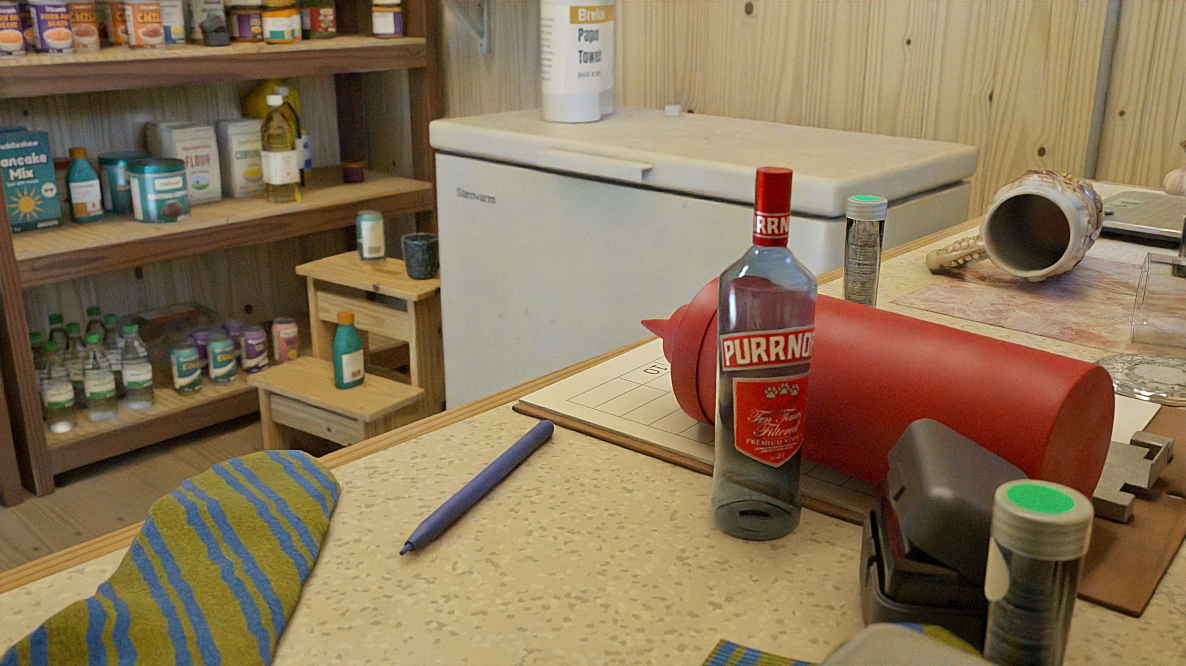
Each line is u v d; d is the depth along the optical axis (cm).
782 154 180.0
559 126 210.6
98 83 233.9
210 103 301.4
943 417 43.5
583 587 42.3
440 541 45.6
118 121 283.7
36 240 240.8
